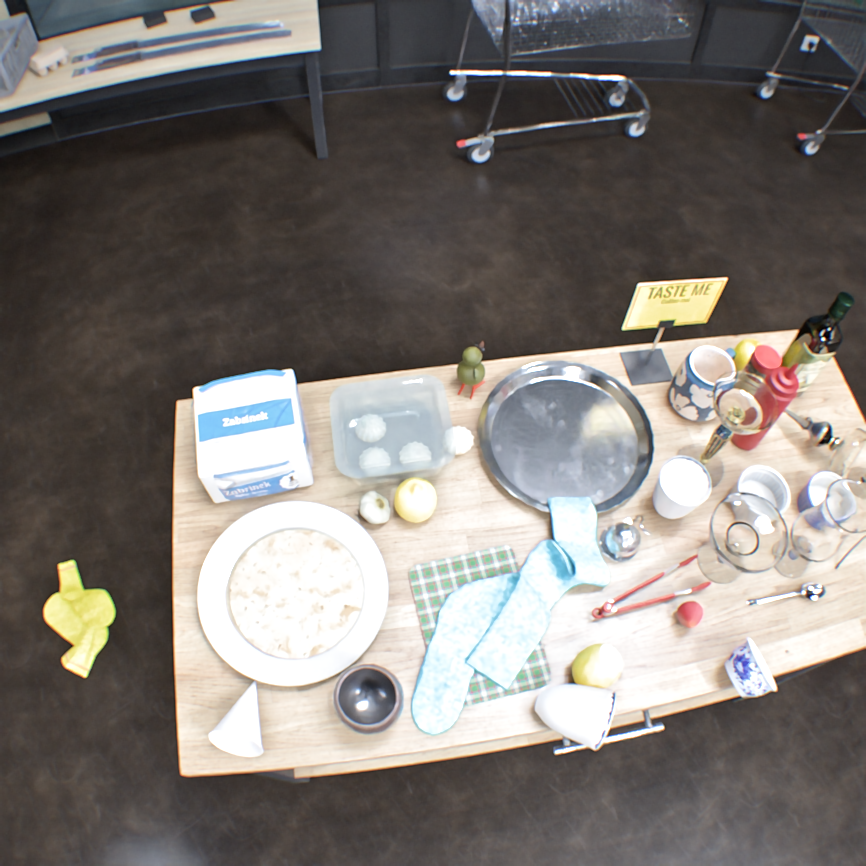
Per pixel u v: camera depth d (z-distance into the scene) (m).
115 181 2.631
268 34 2.210
